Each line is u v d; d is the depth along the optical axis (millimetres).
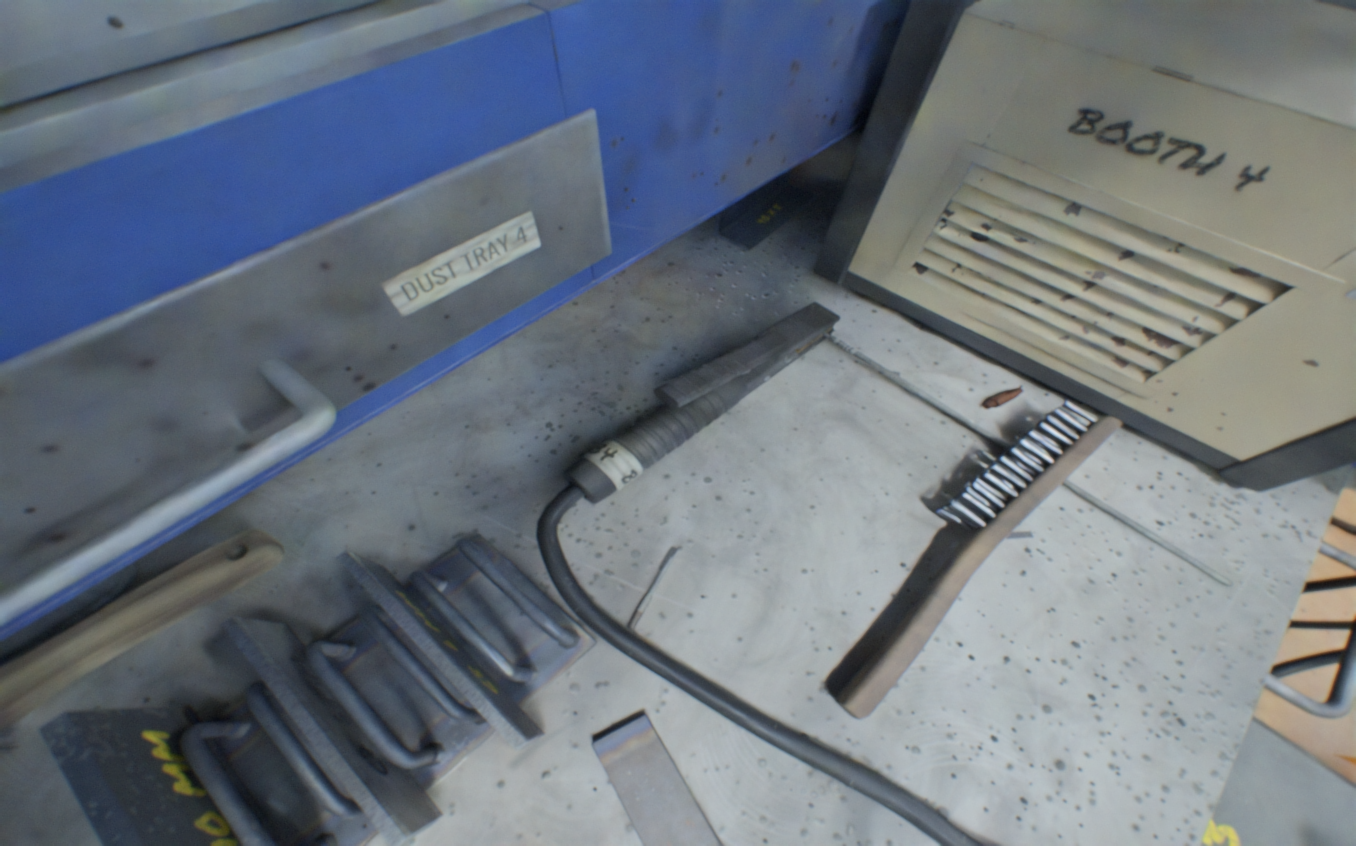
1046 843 291
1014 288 407
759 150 344
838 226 454
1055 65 292
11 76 128
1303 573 377
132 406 178
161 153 143
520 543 372
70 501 185
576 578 360
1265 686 345
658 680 329
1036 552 380
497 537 374
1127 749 316
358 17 171
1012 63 303
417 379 268
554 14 191
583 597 339
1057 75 295
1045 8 302
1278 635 354
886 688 307
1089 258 359
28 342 150
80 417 170
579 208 261
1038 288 391
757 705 323
